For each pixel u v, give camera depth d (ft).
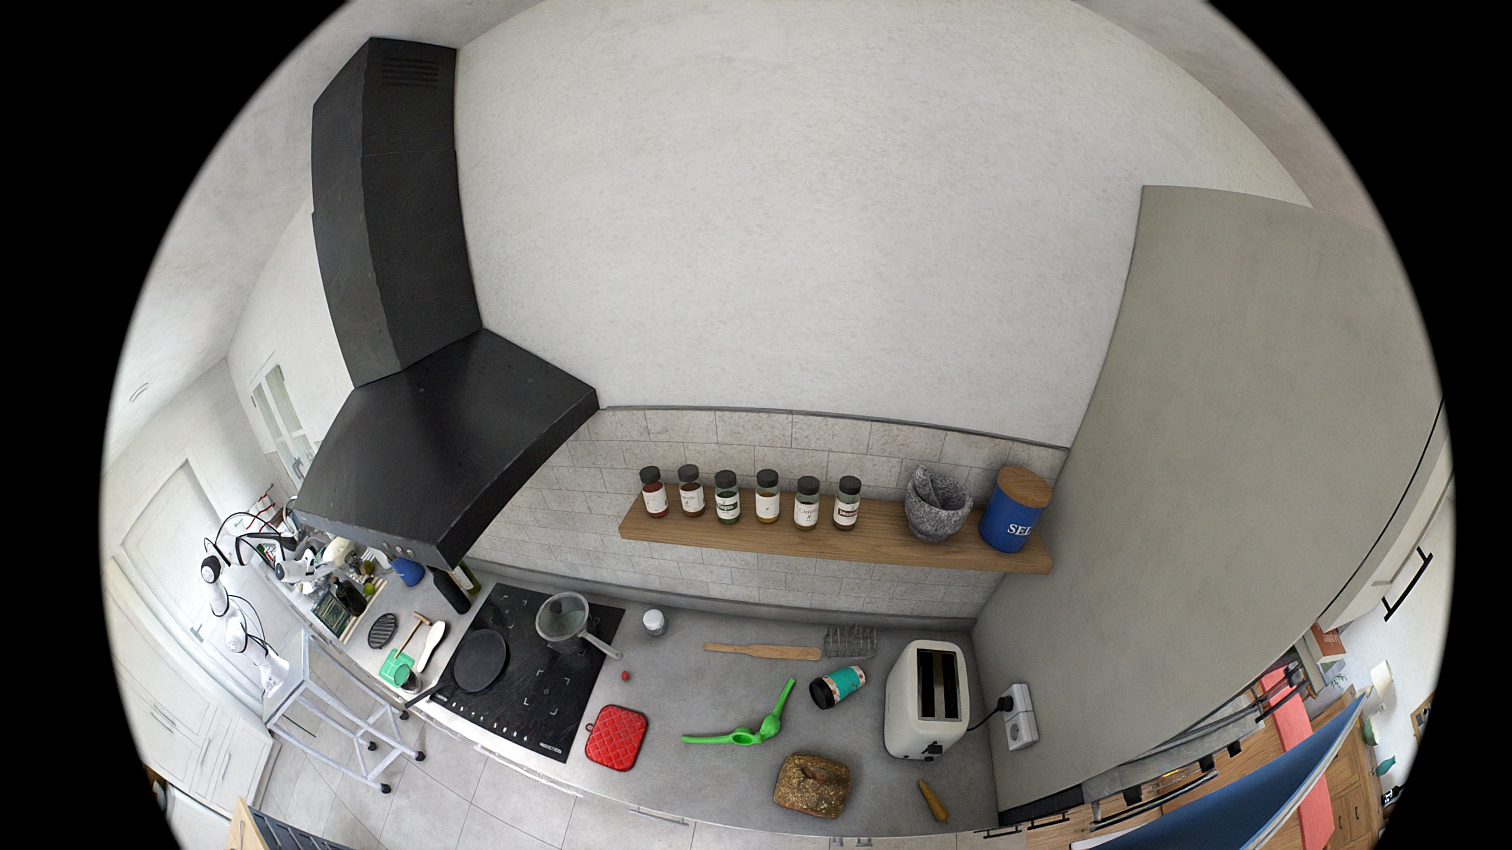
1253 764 1.682
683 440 2.465
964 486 2.431
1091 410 1.828
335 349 1.916
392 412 1.283
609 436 2.496
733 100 1.058
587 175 1.323
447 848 3.078
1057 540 2.219
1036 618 2.370
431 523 1.146
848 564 3.084
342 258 0.795
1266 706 3.356
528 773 2.590
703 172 1.349
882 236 1.507
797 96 1.028
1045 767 1.804
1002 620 2.893
